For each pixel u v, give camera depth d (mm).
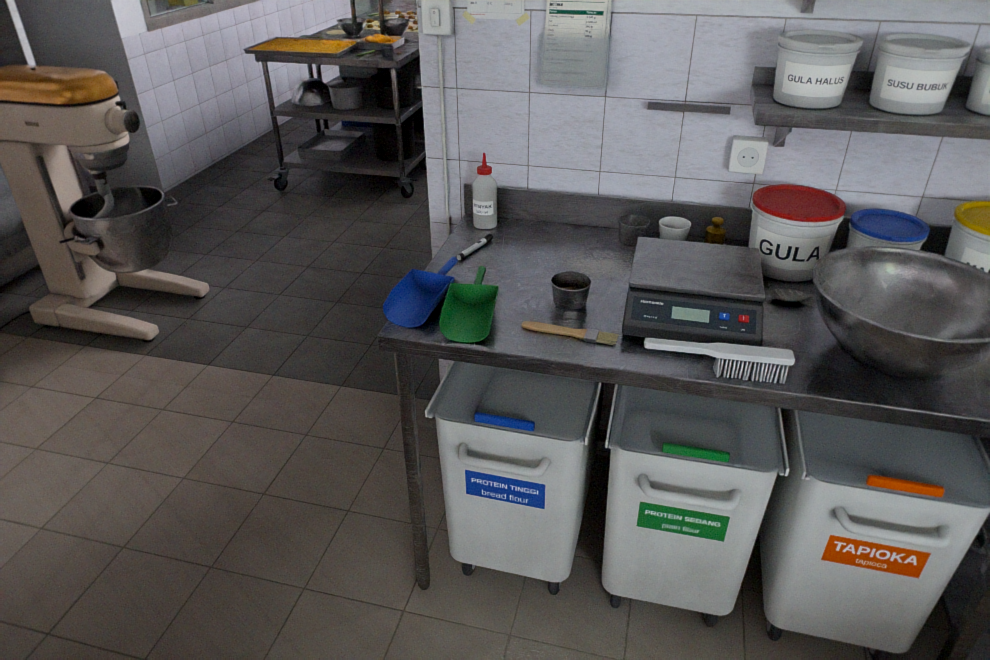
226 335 3133
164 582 2037
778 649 1843
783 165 1806
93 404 2731
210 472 2412
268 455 2480
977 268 1427
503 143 1963
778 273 1702
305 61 4076
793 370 1405
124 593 2007
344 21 4740
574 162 1941
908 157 1723
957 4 1543
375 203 4379
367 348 3036
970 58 1585
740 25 1666
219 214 4260
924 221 1791
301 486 2353
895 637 1669
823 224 1614
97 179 2931
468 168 2029
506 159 1985
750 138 1771
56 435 2580
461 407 1897
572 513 1737
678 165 1873
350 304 3349
